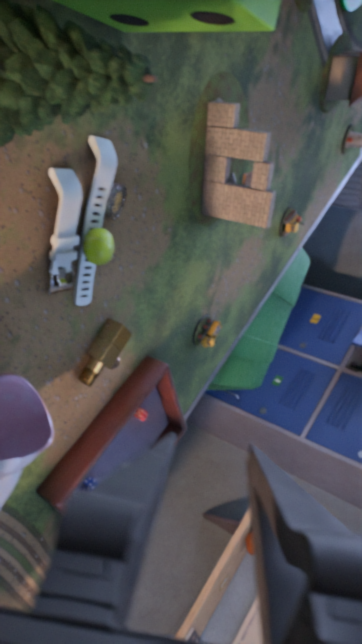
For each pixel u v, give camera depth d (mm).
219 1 285
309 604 108
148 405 697
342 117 912
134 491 135
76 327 504
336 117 885
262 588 145
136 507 117
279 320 1350
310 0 629
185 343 738
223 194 577
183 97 499
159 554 2169
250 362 1294
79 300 486
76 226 428
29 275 422
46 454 551
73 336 506
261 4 305
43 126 317
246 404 1961
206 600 1733
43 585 103
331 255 2433
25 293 426
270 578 145
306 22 651
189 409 857
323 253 2454
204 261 682
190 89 503
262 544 152
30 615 98
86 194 440
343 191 2028
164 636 100
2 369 440
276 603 140
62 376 518
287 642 119
